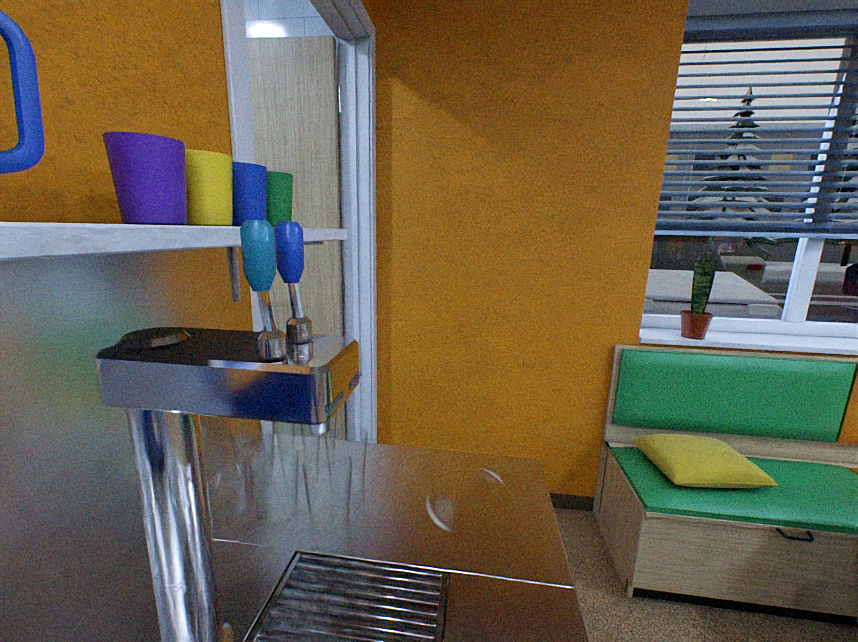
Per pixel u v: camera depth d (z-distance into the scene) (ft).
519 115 5.381
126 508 1.765
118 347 1.036
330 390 0.952
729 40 5.261
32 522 1.384
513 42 5.205
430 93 5.477
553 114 5.321
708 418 5.658
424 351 6.300
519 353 6.092
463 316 6.090
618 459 5.471
